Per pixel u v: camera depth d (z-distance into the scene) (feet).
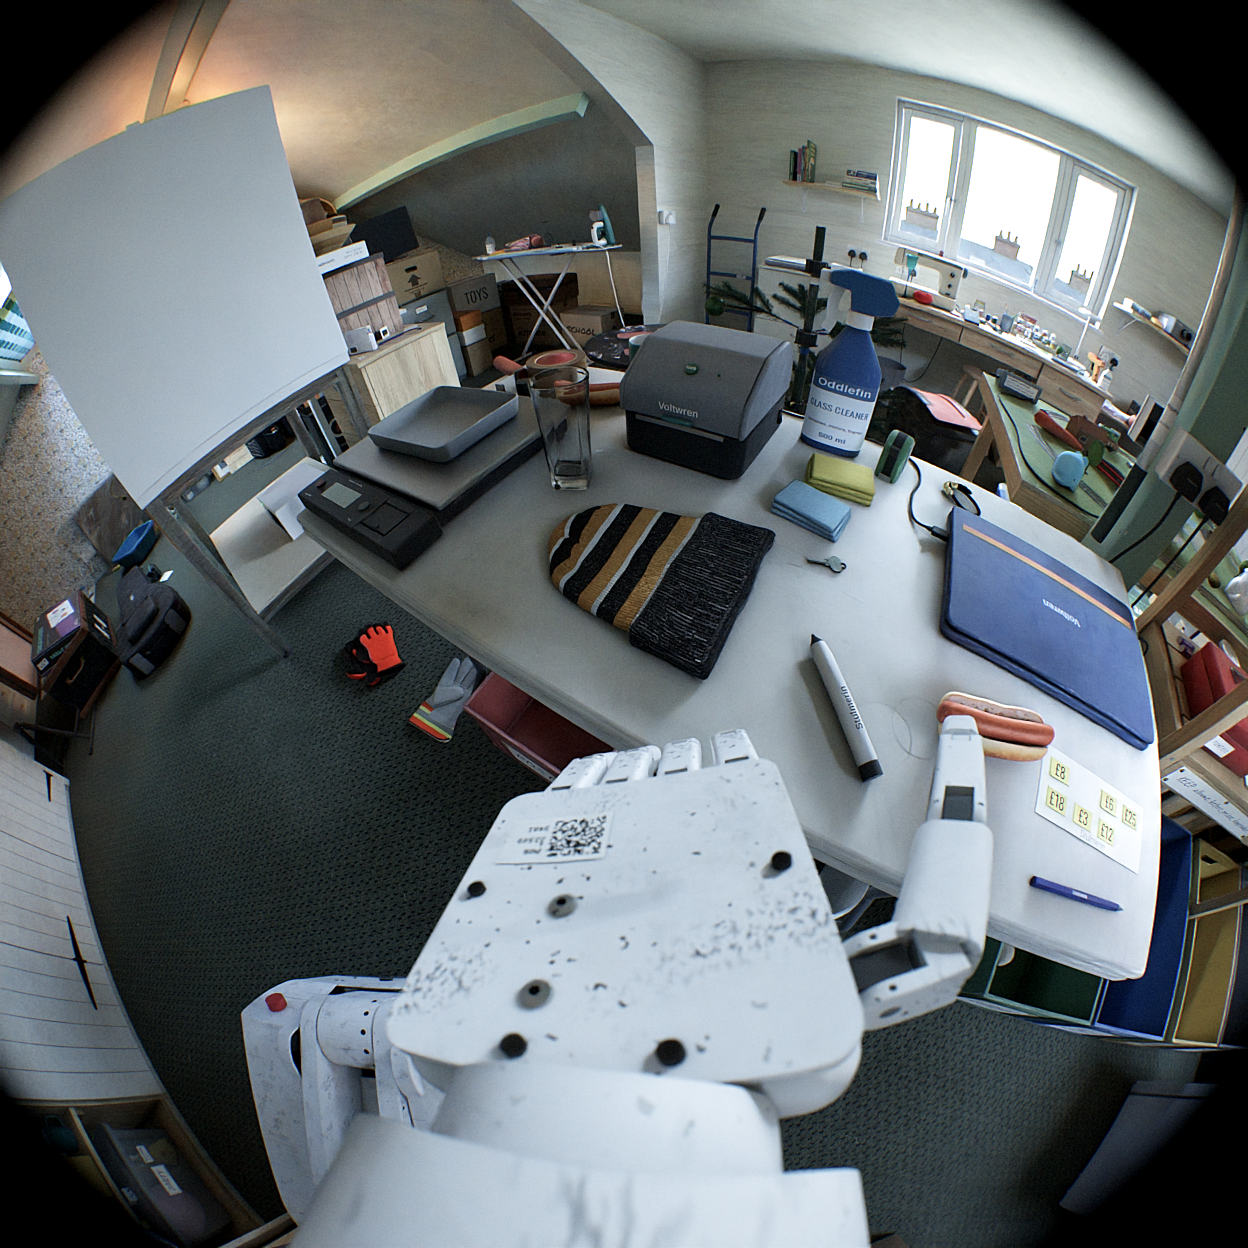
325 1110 0.953
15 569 3.950
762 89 3.954
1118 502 1.152
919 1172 0.894
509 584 1.396
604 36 2.491
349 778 3.420
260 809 3.195
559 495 1.672
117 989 1.586
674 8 1.973
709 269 7.363
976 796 0.241
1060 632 1.010
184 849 2.837
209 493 7.650
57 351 1.018
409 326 5.086
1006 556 1.238
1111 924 0.480
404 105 3.462
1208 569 0.780
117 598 4.891
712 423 1.485
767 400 1.524
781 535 1.452
